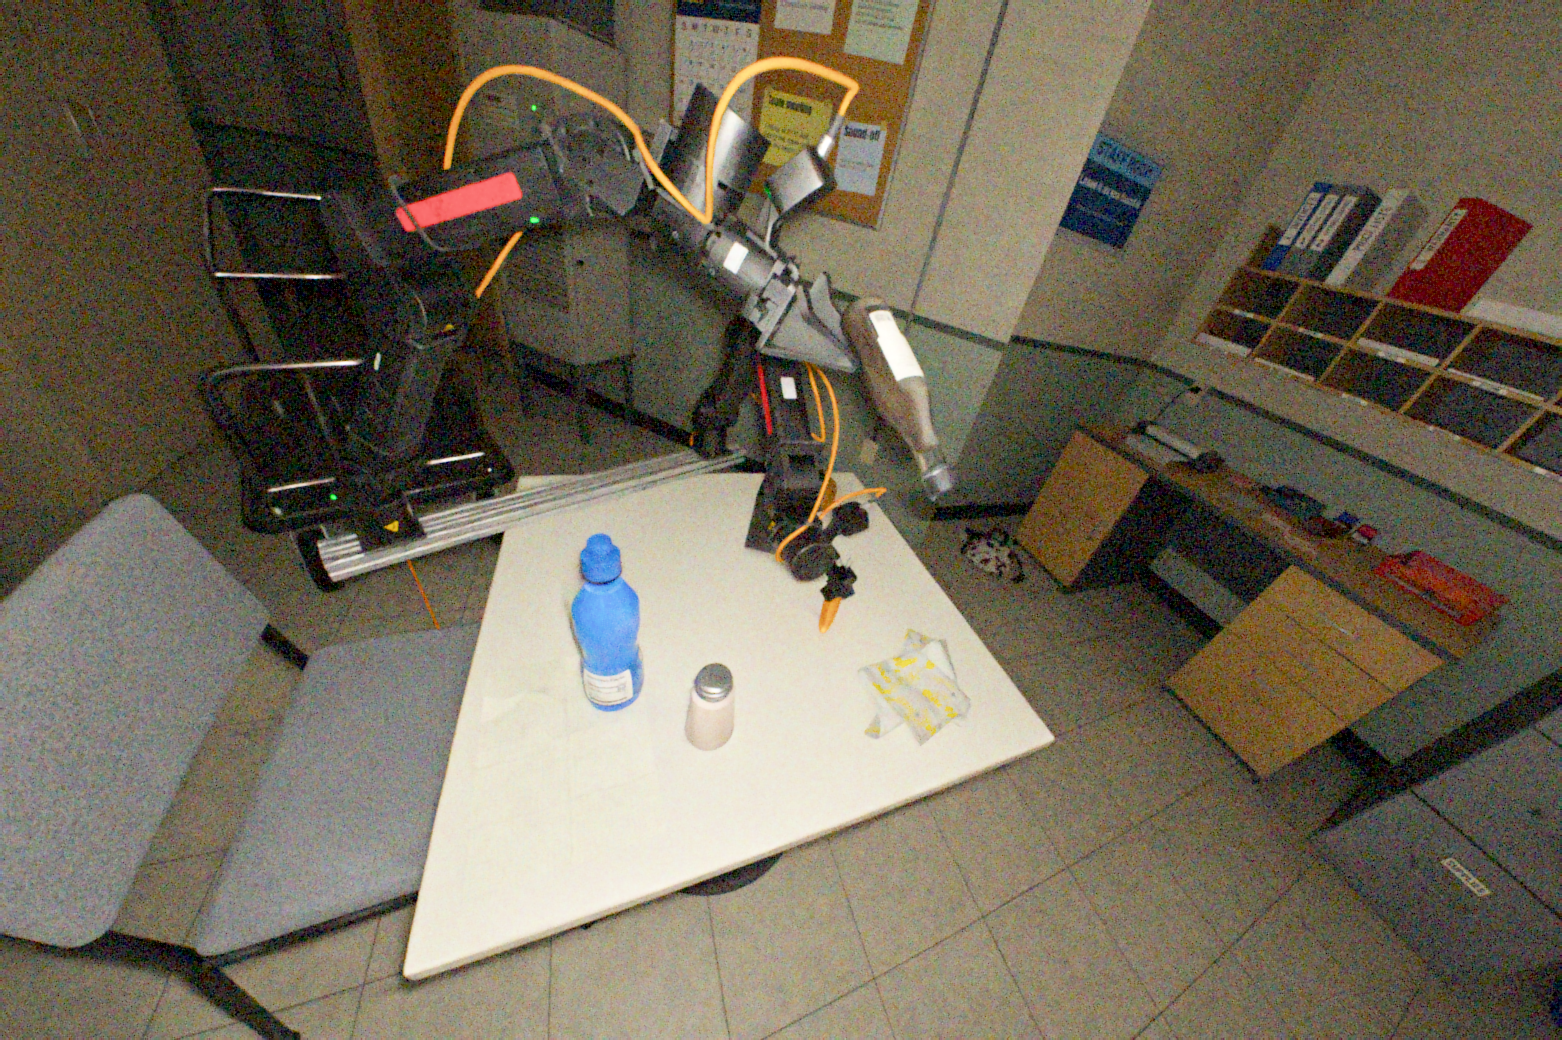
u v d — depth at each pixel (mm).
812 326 348
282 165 2665
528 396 2344
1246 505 1604
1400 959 1117
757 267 351
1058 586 2213
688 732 490
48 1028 586
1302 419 1774
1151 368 2300
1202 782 1460
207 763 915
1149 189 1681
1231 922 1122
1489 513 1355
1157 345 2260
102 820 397
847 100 303
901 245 1628
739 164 323
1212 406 2063
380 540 574
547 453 2166
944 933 988
